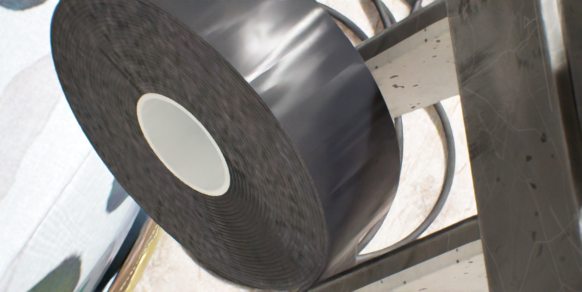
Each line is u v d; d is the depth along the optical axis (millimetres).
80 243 509
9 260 481
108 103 376
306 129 331
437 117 650
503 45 312
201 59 334
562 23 306
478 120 313
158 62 347
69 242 502
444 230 331
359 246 632
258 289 632
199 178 374
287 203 347
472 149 313
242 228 369
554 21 306
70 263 508
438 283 338
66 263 506
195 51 333
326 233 343
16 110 495
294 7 336
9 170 489
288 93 330
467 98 316
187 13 331
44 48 501
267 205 354
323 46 336
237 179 356
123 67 360
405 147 647
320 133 334
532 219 300
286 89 330
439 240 330
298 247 356
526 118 305
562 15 307
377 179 350
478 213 309
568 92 301
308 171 332
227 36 329
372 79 342
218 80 334
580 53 302
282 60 331
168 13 331
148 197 393
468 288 344
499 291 302
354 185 344
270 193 349
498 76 311
